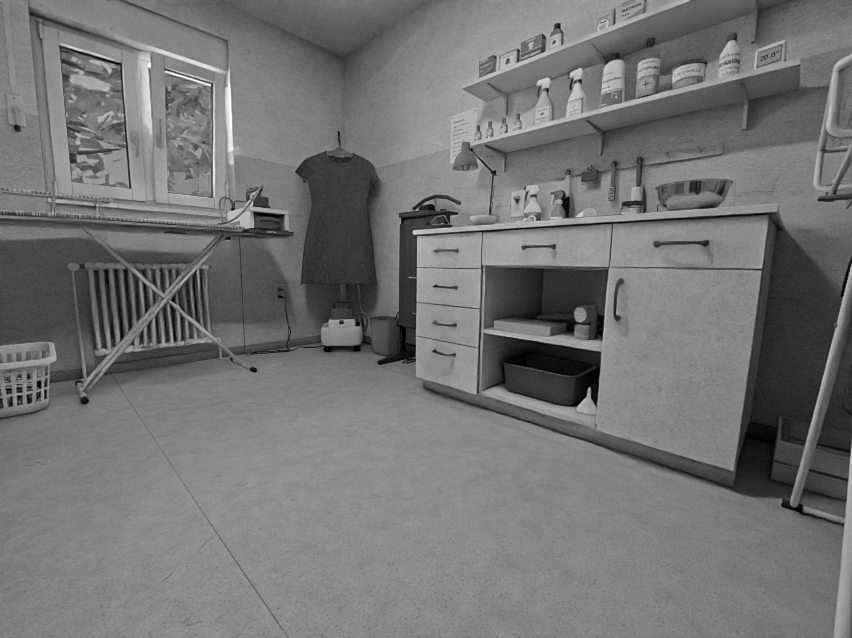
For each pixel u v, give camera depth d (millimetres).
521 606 763
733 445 1124
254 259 2863
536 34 2021
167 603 754
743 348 1087
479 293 1727
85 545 904
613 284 1322
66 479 1179
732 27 1465
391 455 1374
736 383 1106
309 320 3248
